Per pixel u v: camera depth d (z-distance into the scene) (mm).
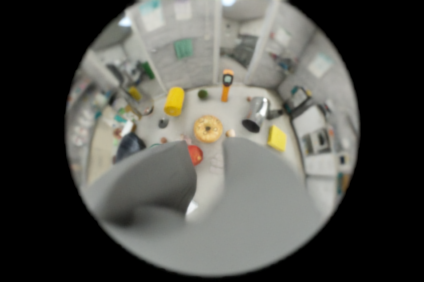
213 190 211
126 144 208
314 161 487
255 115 229
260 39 491
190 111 333
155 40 346
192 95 375
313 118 564
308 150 829
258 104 242
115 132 219
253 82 1576
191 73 1184
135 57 1203
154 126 303
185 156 67
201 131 256
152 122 311
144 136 280
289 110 1327
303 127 855
